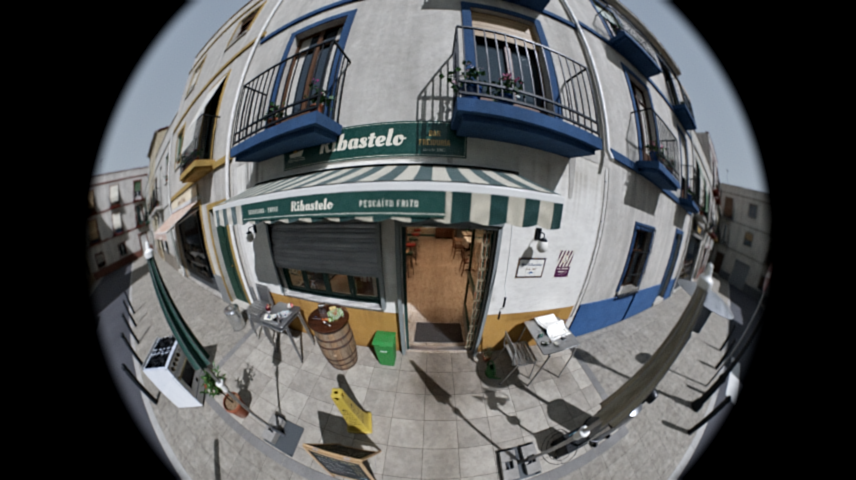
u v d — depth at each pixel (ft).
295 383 5.388
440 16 3.542
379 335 7.600
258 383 4.402
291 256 6.964
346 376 6.646
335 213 3.503
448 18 3.584
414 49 4.353
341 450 2.483
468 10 3.229
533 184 4.182
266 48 3.131
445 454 3.465
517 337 8.369
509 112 3.752
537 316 7.924
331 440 3.375
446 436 4.236
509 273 7.172
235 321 6.716
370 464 2.808
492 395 5.963
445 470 2.799
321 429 3.698
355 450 2.896
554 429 3.502
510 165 5.859
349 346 6.845
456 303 13.304
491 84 3.537
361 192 3.368
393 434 4.231
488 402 5.635
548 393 5.368
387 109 5.301
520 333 8.276
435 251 24.694
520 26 3.534
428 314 11.987
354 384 6.304
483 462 2.963
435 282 16.443
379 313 7.938
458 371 7.482
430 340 9.609
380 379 6.824
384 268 7.210
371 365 7.566
